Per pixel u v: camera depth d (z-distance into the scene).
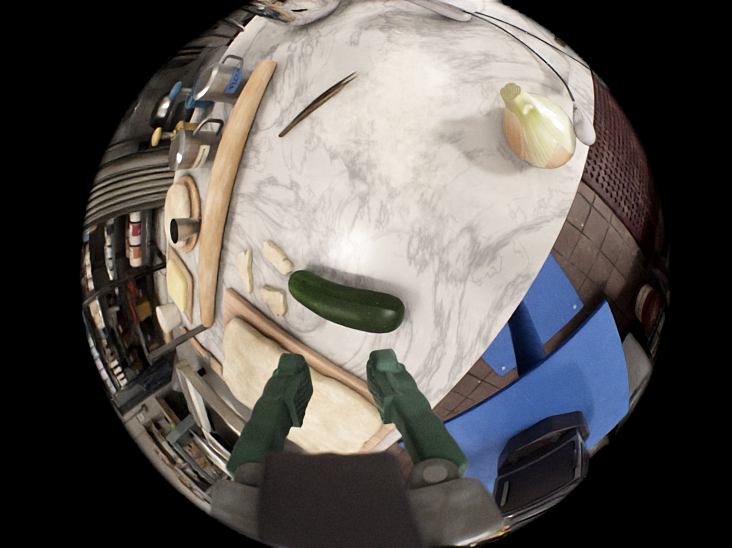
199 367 0.585
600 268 0.867
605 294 0.877
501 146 0.215
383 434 0.354
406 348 0.313
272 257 0.336
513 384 0.338
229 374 0.436
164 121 0.930
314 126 0.277
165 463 1.354
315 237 0.316
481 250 0.253
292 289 0.301
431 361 0.306
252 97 0.260
